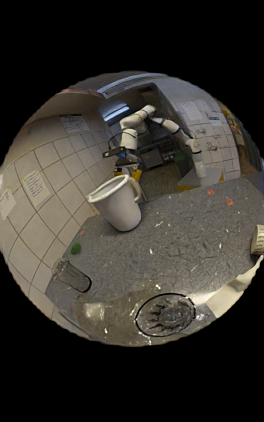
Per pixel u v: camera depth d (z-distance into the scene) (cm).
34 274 34.9
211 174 79.5
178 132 65.8
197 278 21.4
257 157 87.1
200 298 16.3
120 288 28.8
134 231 48.2
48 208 57.8
